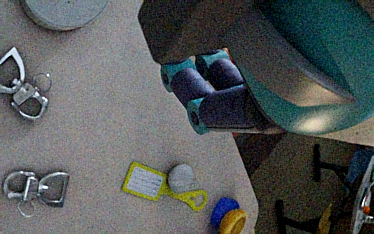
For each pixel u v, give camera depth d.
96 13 0.355
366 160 2.864
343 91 0.056
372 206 4.202
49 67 0.349
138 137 0.467
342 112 0.062
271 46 0.053
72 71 0.374
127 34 0.427
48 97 0.354
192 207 0.577
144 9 0.062
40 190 0.343
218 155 0.616
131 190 0.465
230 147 0.642
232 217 0.587
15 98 0.310
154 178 0.497
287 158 2.558
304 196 3.059
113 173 0.441
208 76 0.146
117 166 0.445
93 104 0.404
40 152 0.354
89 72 0.392
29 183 0.333
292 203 2.833
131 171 0.461
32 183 0.336
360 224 2.473
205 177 0.596
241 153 2.012
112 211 0.446
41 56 0.339
